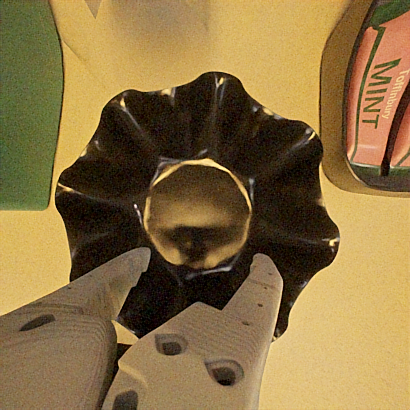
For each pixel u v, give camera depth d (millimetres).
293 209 150
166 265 188
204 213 189
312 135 143
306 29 191
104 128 136
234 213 189
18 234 193
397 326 187
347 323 187
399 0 179
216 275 185
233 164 183
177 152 181
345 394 187
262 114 132
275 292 71
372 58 171
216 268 188
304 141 148
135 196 185
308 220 146
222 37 192
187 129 161
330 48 175
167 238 189
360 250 188
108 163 148
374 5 146
